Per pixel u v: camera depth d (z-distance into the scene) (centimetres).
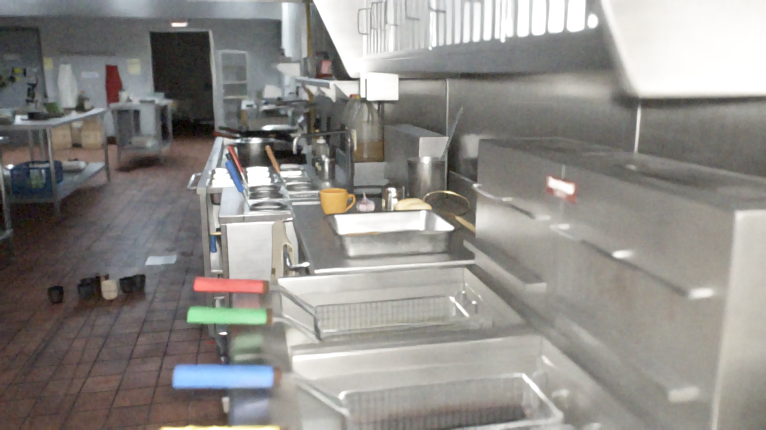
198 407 263.5
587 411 98.2
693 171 98.3
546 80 163.2
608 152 121.4
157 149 936.5
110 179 822.0
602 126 138.8
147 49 1200.6
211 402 267.5
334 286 145.6
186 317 360.0
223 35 1223.5
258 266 230.1
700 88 61.6
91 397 271.7
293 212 210.3
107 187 765.1
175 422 252.3
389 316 149.8
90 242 518.6
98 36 1178.3
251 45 1238.2
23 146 1187.3
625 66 59.7
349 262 154.9
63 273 438.9
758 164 97.1
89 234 544.1
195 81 1716.5
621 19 58.3
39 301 385.5
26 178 628.7
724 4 60.2
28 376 290.6
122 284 396.0
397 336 111.6
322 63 446.4
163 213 624.3
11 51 1163.3
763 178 96.3
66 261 466.7
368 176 282.3
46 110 667.8
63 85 1179.9
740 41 61.4
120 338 331.8
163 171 887.3
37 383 284.0
